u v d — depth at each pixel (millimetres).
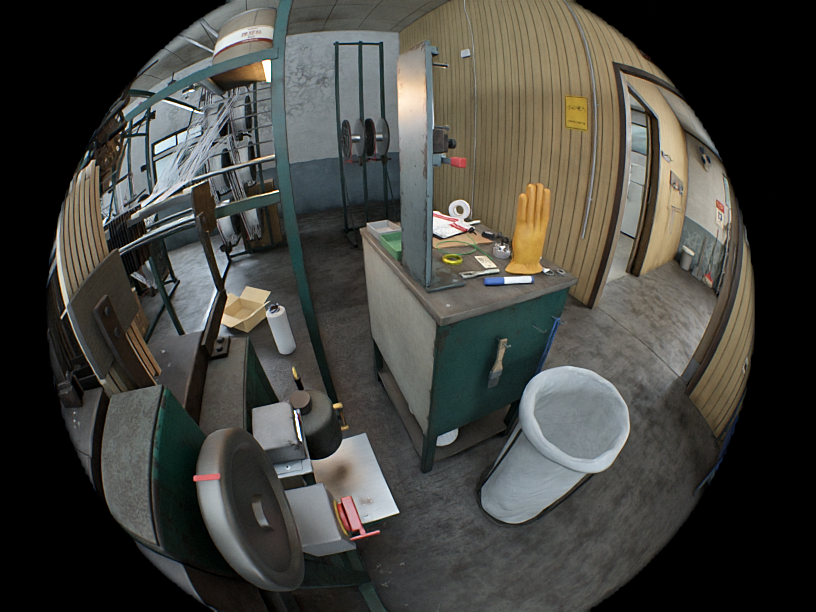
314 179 4232
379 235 878
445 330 581
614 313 1869
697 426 794
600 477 844
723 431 466
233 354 399
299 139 3748
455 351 632
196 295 2269
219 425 286
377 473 640
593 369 1403
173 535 66
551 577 512
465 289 627
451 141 500
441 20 2087
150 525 53
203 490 107
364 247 1024
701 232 2373
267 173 3848
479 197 2981
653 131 1462
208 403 313
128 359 157
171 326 1845
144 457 90
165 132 2526
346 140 2573
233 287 2355
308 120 3618
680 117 1240
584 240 1840
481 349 670
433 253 799
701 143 1271
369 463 665
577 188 1739
